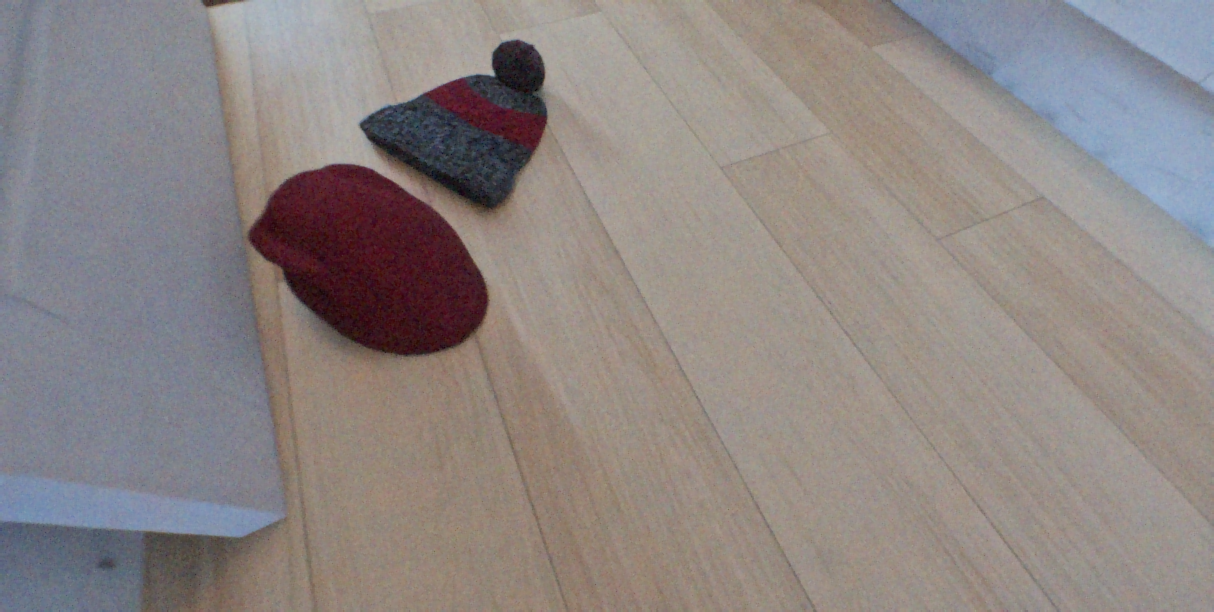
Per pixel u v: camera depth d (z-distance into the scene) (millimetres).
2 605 299
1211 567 420
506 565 407
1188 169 599
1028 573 414
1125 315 549
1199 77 522
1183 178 606
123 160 401
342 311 441
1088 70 655
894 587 406
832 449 464
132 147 422
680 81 744
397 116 638
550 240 583
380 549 411
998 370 510
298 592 393
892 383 500
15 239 276
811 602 399
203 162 545
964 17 774
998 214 622
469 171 592
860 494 443
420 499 431
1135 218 624
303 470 441
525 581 401
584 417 473
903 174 655
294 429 460
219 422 378
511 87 694
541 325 524
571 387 489
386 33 788
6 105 324
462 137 612
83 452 257
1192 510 443
